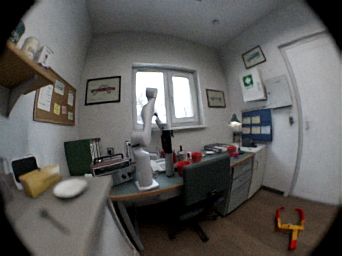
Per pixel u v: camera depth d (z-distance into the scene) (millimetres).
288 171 734
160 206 1244
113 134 1081
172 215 984
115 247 200
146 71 1324
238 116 1596
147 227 841
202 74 1519
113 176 569
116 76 1065
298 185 550
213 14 813
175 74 1446
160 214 1075
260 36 769
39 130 320
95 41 922
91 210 165
